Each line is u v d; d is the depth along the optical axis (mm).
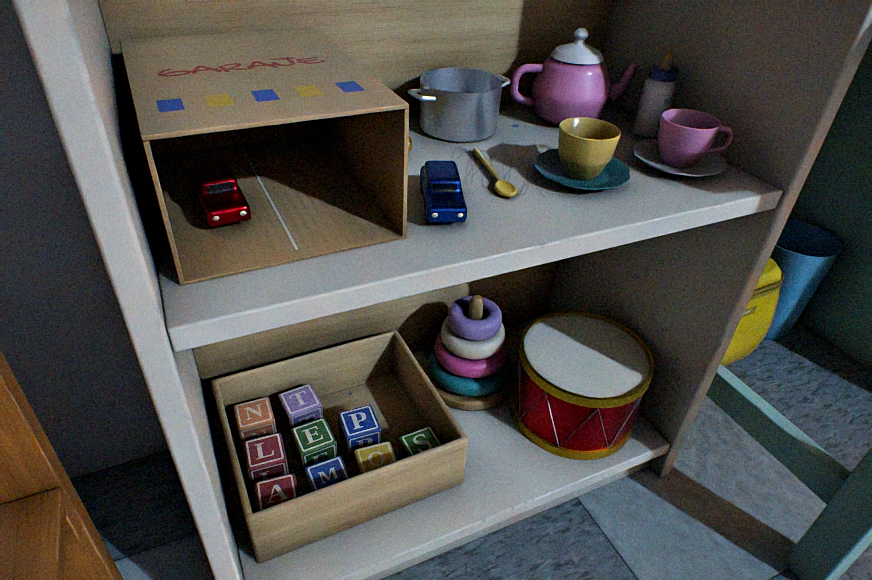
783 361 926
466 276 398
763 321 852
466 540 653
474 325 684
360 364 732
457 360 708
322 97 357
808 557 623
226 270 367
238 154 506
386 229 416
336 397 729
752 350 898
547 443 678
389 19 542
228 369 692
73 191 523
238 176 472
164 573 616
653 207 465
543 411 661
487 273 405
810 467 608
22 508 351
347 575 557
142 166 484
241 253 383
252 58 416
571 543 663
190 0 467
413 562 630
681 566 647
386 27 545
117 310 605
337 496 555
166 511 673
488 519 612
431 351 760
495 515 615
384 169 411
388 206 422
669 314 657
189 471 386
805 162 484
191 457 380
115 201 270
